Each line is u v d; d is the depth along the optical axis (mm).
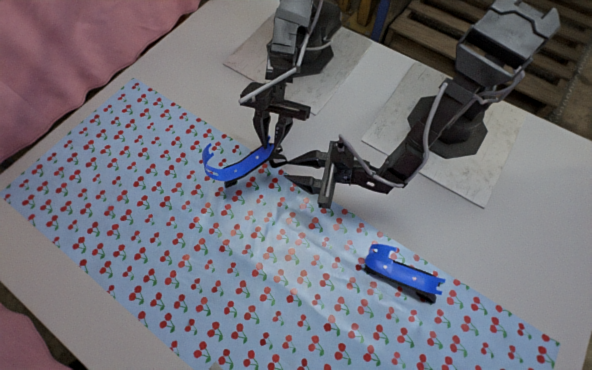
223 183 806
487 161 821
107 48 899
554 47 1803
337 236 746
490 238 743
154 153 844
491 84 479
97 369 633
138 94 930
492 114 885
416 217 766
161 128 877
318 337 655
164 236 748
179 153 844
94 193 795
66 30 780
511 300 685
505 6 458
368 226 756
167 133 871
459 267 715
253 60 975
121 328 665
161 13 983
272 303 684
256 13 1079
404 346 648
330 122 886
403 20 1903
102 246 738
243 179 810
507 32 455
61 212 774
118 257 727
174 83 948
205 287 698
